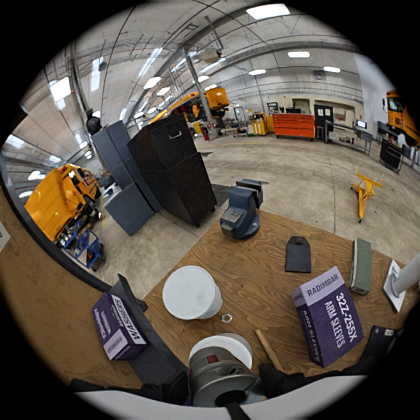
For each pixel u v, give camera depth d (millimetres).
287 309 283
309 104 6201
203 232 1831
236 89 8734
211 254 528
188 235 1872
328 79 2808
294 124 3598
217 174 3123
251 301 345
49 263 110
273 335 238
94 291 216
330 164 2164
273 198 1914
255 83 7218
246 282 399
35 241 88
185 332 311
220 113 9030
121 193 1937
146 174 1722
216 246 551
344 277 255
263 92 7580
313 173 2089
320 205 1491
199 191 1645
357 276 203
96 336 101
